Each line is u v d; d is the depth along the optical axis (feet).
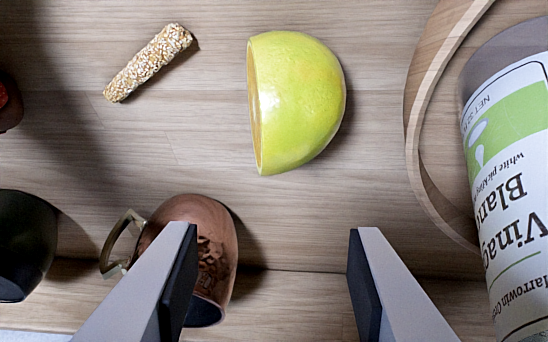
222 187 1.385
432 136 0.977
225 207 1.447
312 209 1.422
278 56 0.802
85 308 1.730
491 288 0.613
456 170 1.051
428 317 0.284
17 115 1.108
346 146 1.188
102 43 1.019
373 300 0.304
